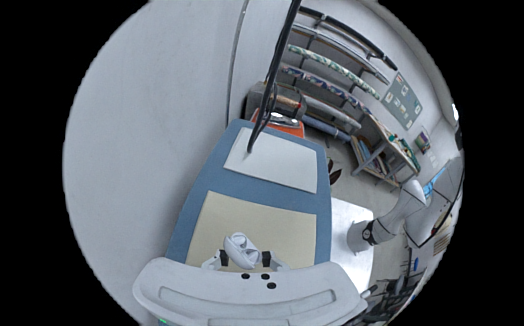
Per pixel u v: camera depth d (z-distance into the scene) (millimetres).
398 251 1001
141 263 131
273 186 348
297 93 816
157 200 227
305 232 286
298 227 291
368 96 1442
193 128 325
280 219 296
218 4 90
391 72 855
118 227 93
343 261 359
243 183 333
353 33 554
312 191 362
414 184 195
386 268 820
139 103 113
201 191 291
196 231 232
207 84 296
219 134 570
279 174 371
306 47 1148
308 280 76
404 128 1471
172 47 107
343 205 529
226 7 118
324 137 2200
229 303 50
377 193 1724
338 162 1887
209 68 261
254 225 274
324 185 391
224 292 60
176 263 77
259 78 988
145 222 179
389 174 1516
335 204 524
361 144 1777
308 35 867
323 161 459
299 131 601
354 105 1343
